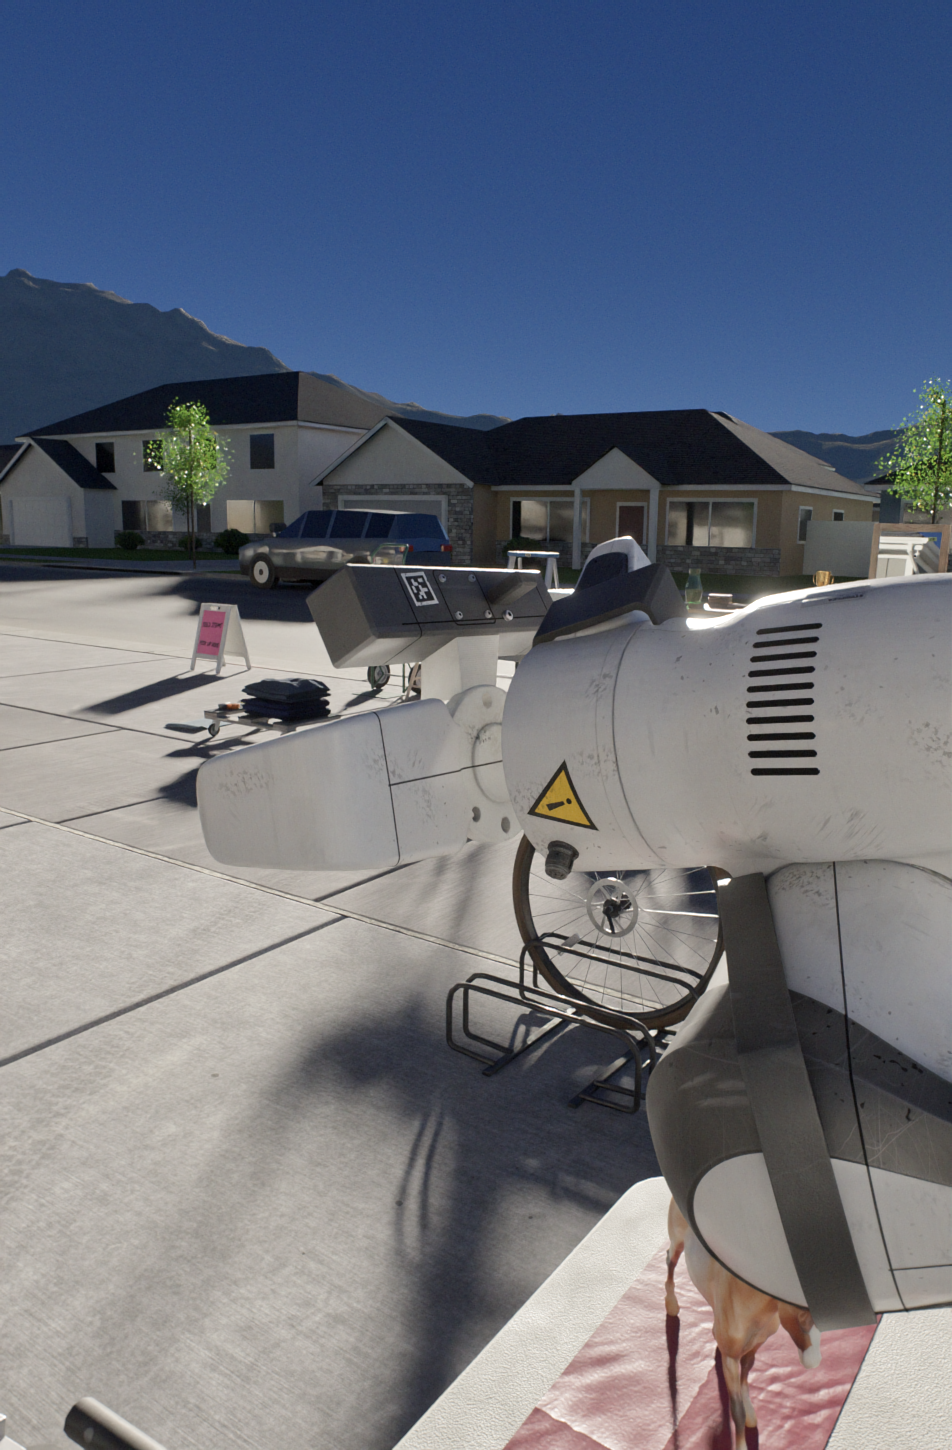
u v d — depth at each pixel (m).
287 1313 1.757
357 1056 2.625
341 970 3.134
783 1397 0.711
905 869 0.324
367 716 0.344
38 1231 1.943
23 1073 2.500
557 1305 0.794
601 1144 2.270
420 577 0.391
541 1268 1.881
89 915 3.518
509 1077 2.542
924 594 0.289
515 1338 0.760
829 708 0.288
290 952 3.257
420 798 0.359
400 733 0.354
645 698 0.326
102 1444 0.814
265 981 3.045
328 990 2.996
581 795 0.338
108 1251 1.895
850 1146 0.254
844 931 0.303
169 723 6.818
